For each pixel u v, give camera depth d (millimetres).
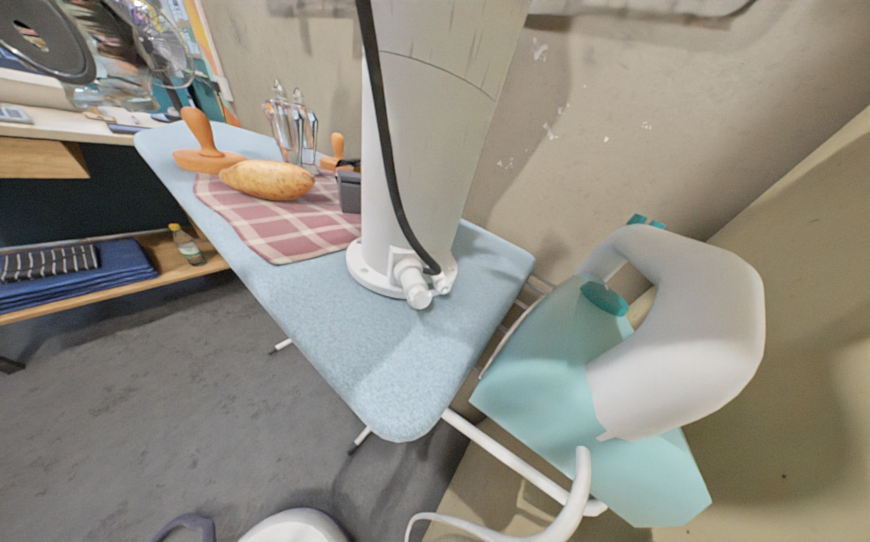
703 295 65
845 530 77
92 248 715
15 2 147
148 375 689
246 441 640
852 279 117
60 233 768
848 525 77
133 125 609
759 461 111
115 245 777
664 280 82
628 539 145
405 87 95
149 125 678
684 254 82
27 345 644
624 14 216
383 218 145
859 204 132
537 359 101
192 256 848
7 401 537
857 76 158
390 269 162
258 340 913
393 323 155
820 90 171
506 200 397
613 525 161
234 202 228
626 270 331
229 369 786
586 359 100
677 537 122
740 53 186
